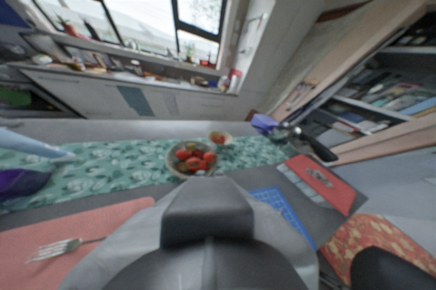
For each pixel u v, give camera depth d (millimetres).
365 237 1066
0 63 727
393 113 748
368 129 883
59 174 288
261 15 874
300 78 1173
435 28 697
